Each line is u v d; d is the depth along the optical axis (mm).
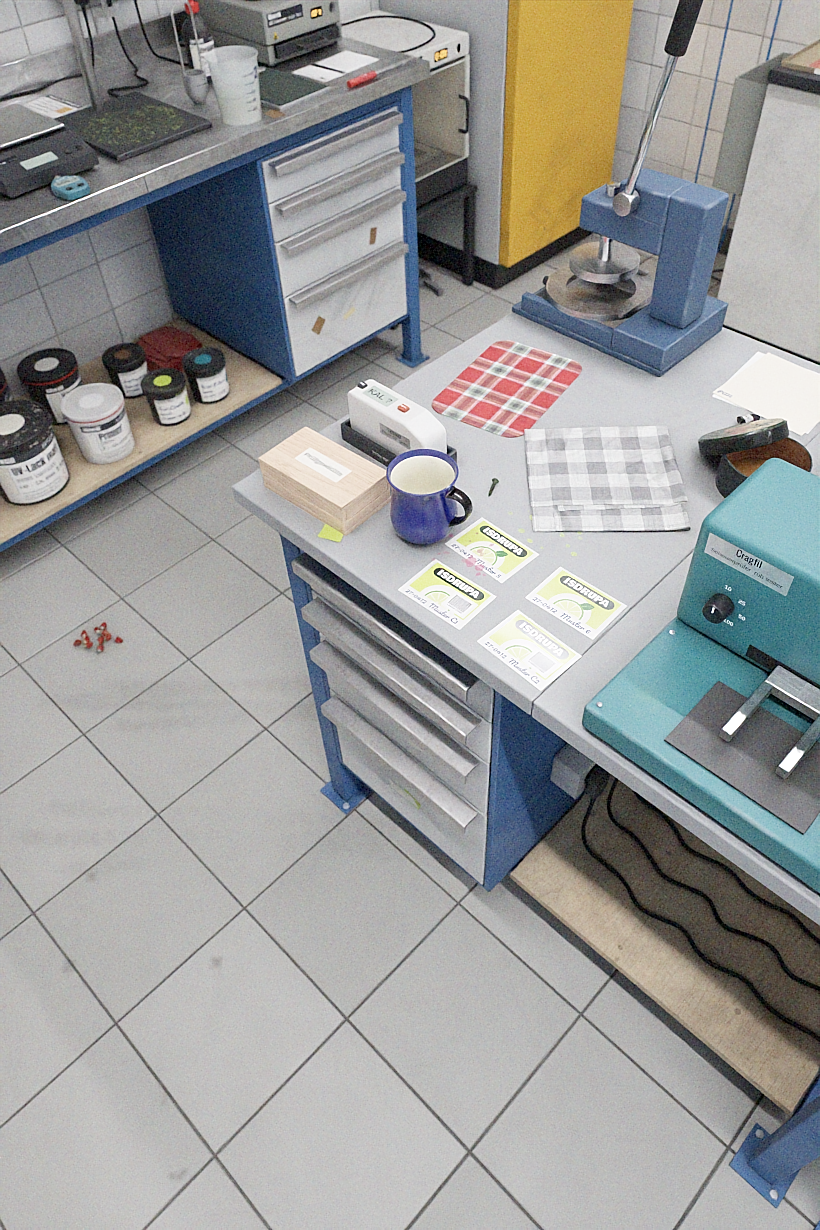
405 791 1570
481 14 2668
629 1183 1415
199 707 2071
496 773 1260
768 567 841
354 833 1841
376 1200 1414
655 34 3097
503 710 1148
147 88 2258
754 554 845
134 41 2408
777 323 2764
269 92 2165
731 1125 1462
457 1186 1422
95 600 2314
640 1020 1576
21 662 2186
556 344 1438
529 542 1137
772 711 898
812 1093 1349
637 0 3074
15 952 1705
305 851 1819
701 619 948
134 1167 1458
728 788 842
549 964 1647
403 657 1264
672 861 1586
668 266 1311
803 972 1450
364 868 1788
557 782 1456
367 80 2217
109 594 2326
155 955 1689
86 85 2090
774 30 2779
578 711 962
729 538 857
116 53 2391
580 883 1566
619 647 1018
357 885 1765
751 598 879
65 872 1810
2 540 2240
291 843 1832
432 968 1651
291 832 1848
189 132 2033
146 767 1968
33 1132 1499
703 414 1300
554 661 1008
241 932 1712
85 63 2052
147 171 1914
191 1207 1418
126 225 2686
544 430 1278
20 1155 1477
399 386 1379
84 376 2697
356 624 1311
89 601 2312
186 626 2240
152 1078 1546
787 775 824
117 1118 1507
